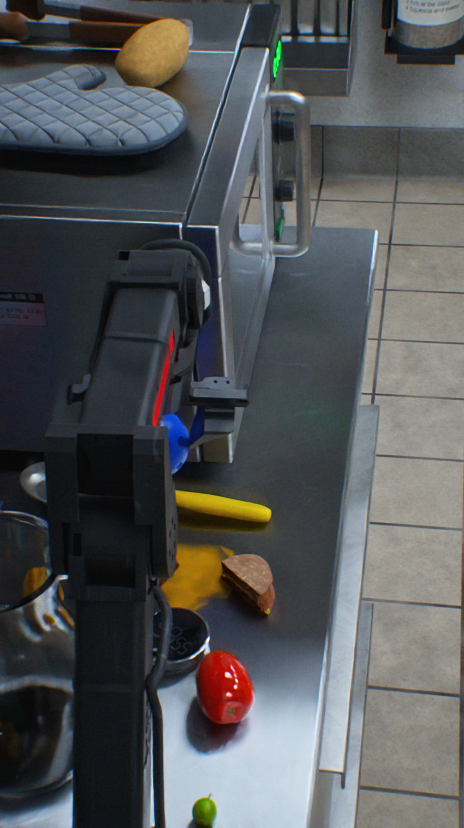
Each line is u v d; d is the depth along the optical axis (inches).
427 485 111.16
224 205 53.03
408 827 87.14
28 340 56.52
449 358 124.01
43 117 56.55
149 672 39.56
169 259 44.32
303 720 49.58
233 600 54.17
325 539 56.57
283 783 47.60
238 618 53.44
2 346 56.93
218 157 55.80
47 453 37.32
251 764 48.24
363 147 147.10
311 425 62.24
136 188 54.02
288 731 49.24
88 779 38.92
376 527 107.67
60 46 64.18
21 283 54.69
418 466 112.97
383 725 93.11
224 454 59.03
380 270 135.47
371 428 65.04
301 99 63.29
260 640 52.53
